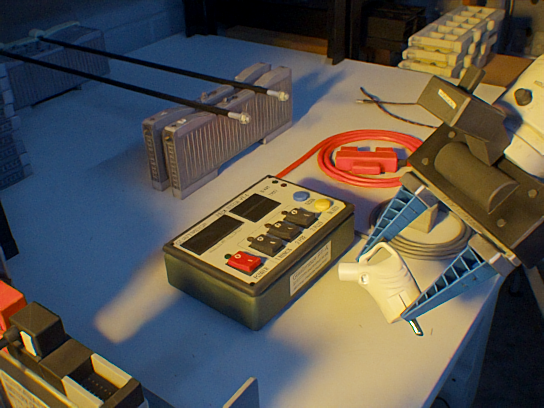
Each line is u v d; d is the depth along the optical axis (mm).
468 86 407
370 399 508
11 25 1142
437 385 527
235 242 611
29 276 678
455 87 399
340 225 648
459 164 456
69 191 839
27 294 651
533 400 1387
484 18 1342
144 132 771
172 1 1462
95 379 375
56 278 673
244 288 552
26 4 1154
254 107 874
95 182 857
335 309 604
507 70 1357
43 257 708
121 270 678
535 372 1456
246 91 862
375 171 813
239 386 527
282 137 948
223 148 840
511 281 1684
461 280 437
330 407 503
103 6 1301
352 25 1230
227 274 568
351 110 1023
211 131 808
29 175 882
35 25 1183
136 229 748
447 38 1267
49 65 1007
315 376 532
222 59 1290
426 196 500
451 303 602
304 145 920
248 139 885
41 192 841
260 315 565
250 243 609
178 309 617
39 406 403
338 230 645
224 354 561
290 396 515
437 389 532
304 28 1409
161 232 739
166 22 1467
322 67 1213
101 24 1311
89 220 772
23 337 370
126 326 600
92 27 1294
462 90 407
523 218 414
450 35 1260
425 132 935
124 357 564
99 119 1050
